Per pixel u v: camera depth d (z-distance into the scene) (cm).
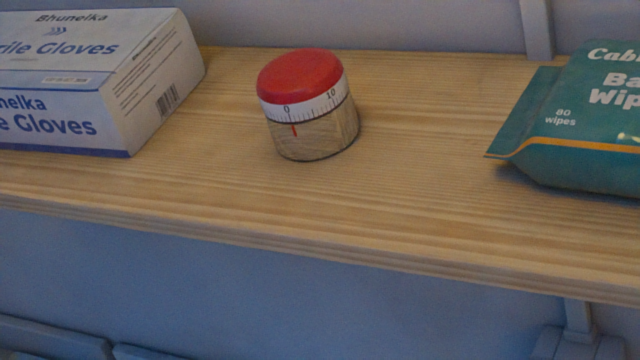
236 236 61.7
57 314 133.8
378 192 59.9
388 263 56.2
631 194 51.7
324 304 101.5
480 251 53.2
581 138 51.4
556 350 84.2
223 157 68.0
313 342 107.5
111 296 122.8
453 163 60.2
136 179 68.8
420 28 71.7
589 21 64.7
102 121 69.6
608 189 52.2
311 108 61.8
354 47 76.0
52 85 69.8
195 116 73.8
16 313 140.1
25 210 72.5
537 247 52.2
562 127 52.2
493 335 91.6
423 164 61.0
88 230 114.5
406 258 55.1
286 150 64.7
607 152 50.7
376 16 72.9
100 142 71.4
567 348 84.0
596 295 49.9
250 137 69.2
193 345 121.1
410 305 94.6
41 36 77.8
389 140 64.2
